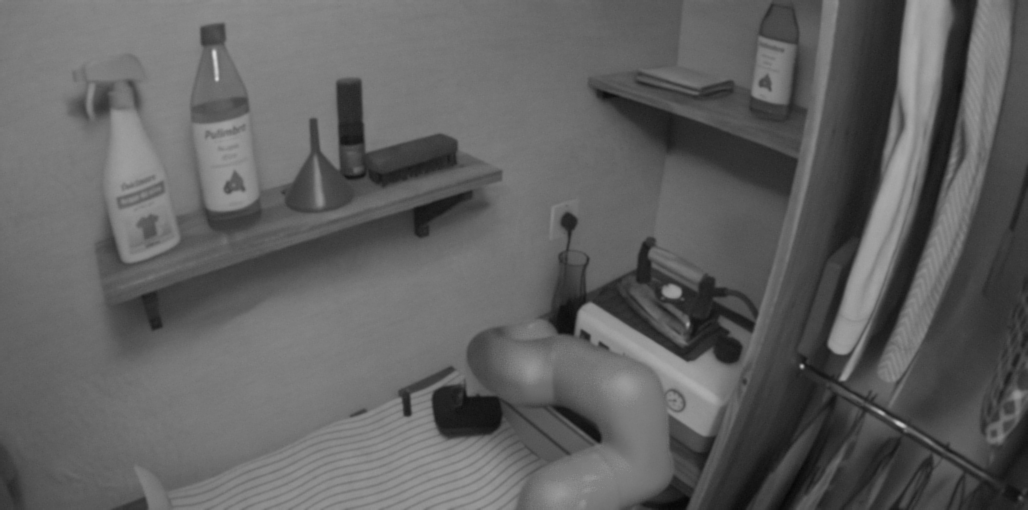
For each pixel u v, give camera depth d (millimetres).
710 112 1027
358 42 868
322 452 1015
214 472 996
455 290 1222
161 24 661
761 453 1157
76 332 730
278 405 1041
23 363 677
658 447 577
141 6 631
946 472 1031
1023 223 799
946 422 1024
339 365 1101
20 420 693
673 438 1080
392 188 874
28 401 698
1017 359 570
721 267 1483
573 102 1223
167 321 834
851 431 982
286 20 778
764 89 1003
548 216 1316
